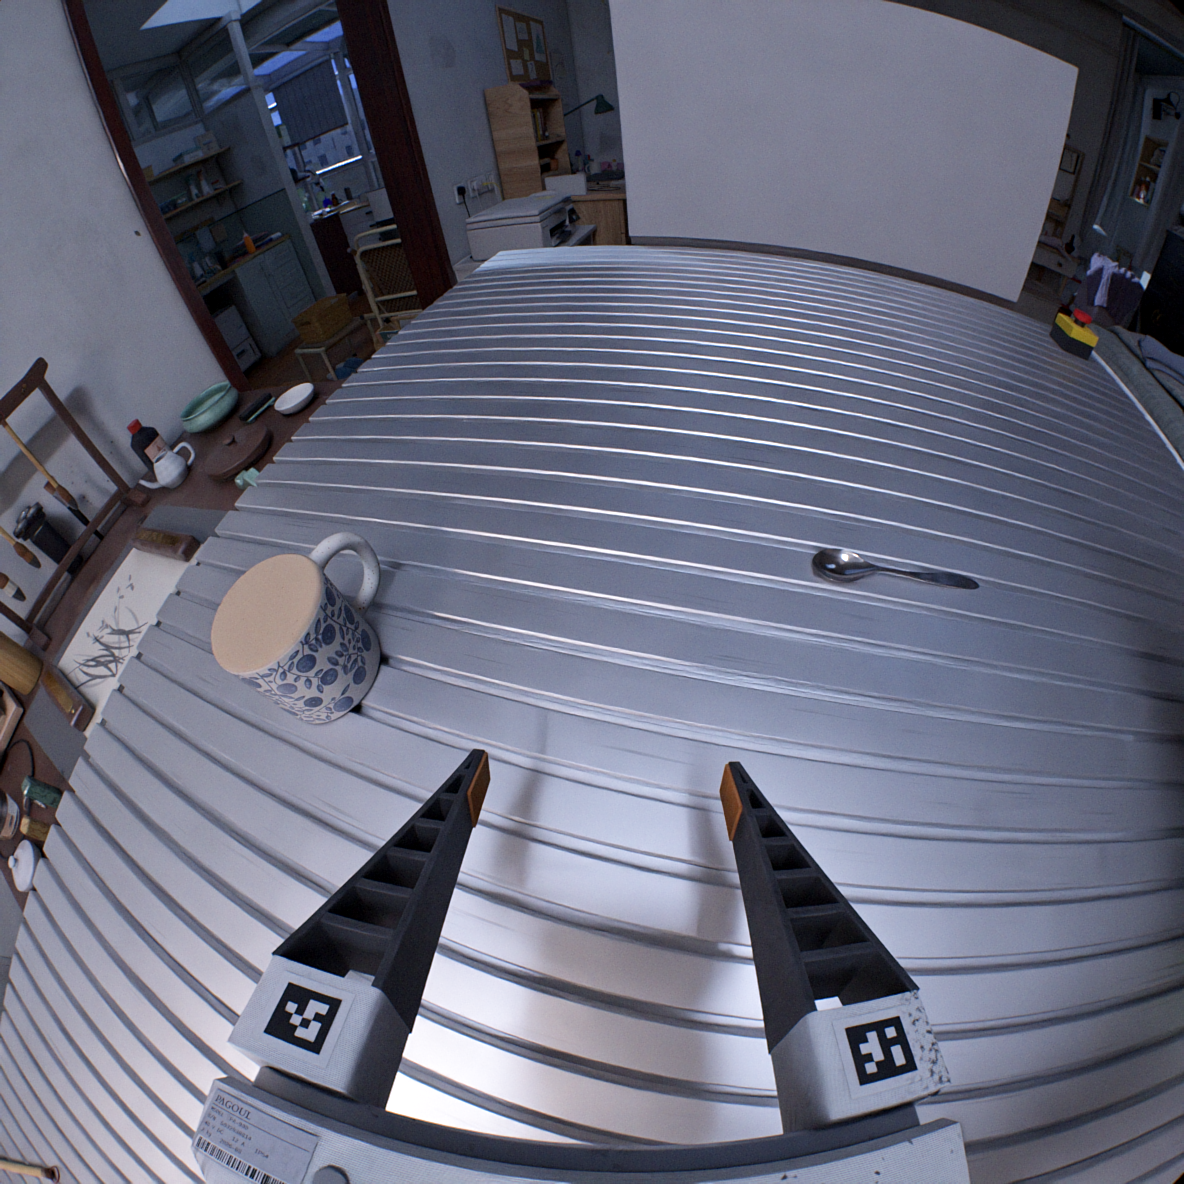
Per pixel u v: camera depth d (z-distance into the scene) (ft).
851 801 0.758
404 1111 0.493
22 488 1.613
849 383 1.516
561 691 0.959
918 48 1.677
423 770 0.885
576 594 1.107
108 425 2.138
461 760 0.892
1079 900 0.543
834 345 1.694
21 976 0.486
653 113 2.988
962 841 0.668
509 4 4.074
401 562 1.216
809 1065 0.178
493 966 0.692
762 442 1.348
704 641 0.989
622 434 1.419
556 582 1.118
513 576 1.142
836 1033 0.185
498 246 5.229
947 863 0.651
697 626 1.012
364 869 0.314
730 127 2.929
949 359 1.629
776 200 3.397
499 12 3.985
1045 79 1.279
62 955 0.569
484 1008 0.618
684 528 1.201
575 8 5.501
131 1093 0.394
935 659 0.918
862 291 2.093
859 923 0.263
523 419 1.531
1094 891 0.540
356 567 1.221
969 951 0.544
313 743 0.940
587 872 0.751
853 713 0.855
